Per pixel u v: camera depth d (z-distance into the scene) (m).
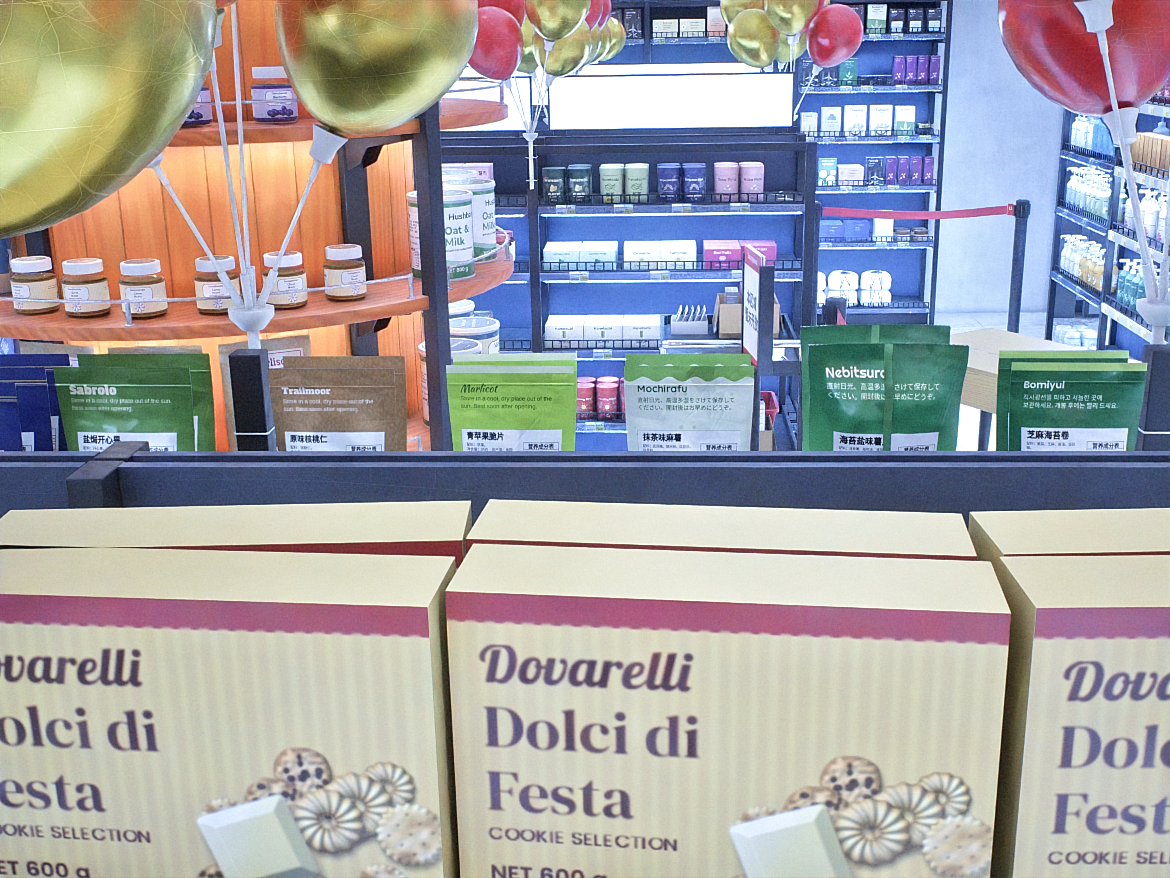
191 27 0.691
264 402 1.465
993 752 0.708
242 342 2.356
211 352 2.457
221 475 1.074
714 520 0.821
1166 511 0.822
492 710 0.742
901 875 0.737
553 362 1.409
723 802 0.739
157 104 0.690
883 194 8.582
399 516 0.838
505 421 1.370
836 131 8.105
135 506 1.086
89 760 0.757
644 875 0.760
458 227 2.567
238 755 0.745
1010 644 0.737
